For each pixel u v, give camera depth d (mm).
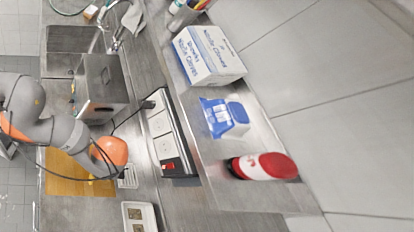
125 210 827
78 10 1430
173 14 647
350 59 335
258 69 471
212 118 461
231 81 491
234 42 529
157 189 809
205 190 416
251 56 487
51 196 855
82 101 835
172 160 516
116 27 1257
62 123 508
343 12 344
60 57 1587
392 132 293
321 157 364
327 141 358
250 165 375
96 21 1376
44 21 1366
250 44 491
